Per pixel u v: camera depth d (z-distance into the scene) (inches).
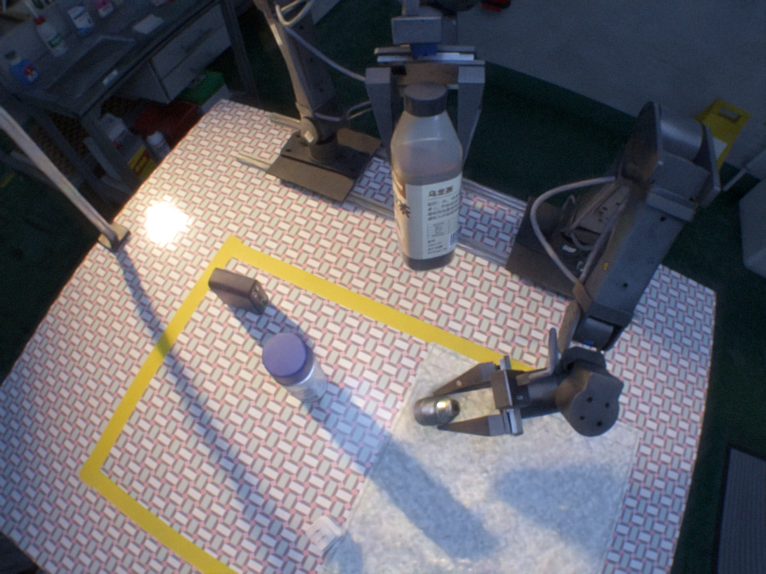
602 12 59.29
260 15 92.25
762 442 50.79
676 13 52.62
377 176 34.20
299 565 21.67
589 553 21.33
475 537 22.22
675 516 22.01
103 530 21.92
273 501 23.38
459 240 30.50
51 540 21.34
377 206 32.03
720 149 59.42
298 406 26.03
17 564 23.41
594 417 15.76
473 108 14.59
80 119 41.11
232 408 25.92
